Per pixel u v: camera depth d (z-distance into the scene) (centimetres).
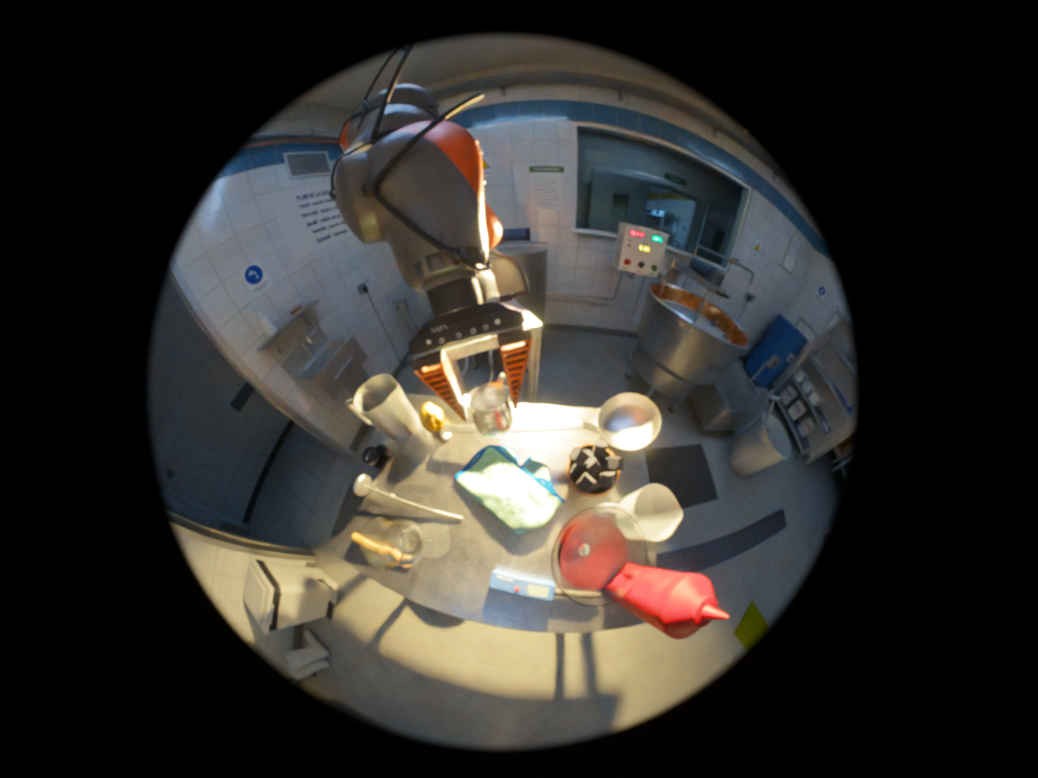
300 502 101.6
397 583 23.0
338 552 25.4
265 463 115.5
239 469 79.8
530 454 40.0
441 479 37.7
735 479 79.6
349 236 96.2
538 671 35.7
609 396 151.8
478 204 13.2
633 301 169.6
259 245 35.5
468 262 14.3
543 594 20.5
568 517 30.5
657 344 94.3
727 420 92.3
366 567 24.3
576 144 69.5
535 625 17.9
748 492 67.8
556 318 210.2
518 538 29.1
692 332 68.8
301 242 61.2
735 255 80.6
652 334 96.4
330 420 111.9
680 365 84.6
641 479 32.5
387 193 9.1
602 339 204.7
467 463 39.4
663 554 69.1
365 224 10.6
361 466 40.0
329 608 44.2
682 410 131.6
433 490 36.2
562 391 160.4
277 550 48.1
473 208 12.8
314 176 42.8
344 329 118.2
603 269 153.1
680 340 77.5
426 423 41.3
